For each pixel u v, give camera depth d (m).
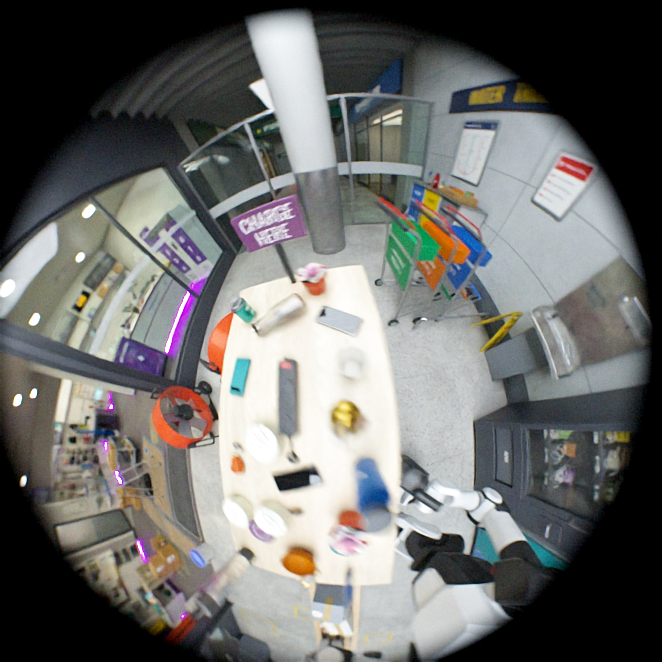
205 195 1.460
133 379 0.711
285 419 0.359
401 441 1.003
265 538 0.220
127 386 0.678
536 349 0.408
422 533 0.206
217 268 2.195
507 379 0.808
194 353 1.700
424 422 1.015
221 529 0.757
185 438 0.806
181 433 0.872
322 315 0.488
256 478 0.327
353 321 0.460
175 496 0.949
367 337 0.441
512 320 0.646
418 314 1.411
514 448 0.334
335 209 1.397
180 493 0.979
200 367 1.726
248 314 0.506
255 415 0.411
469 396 0.966
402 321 1.420
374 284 1.667
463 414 0.924
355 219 2.460
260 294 0.610
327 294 0.533
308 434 0.365
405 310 1.460
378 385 0.381
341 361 0.386
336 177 1.039
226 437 0.395
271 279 2.065
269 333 0.516
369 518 0.111
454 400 1.004
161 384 1.101
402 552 0.185
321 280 0.460
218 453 1.216
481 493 0.164
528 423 0.289
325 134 0.559
